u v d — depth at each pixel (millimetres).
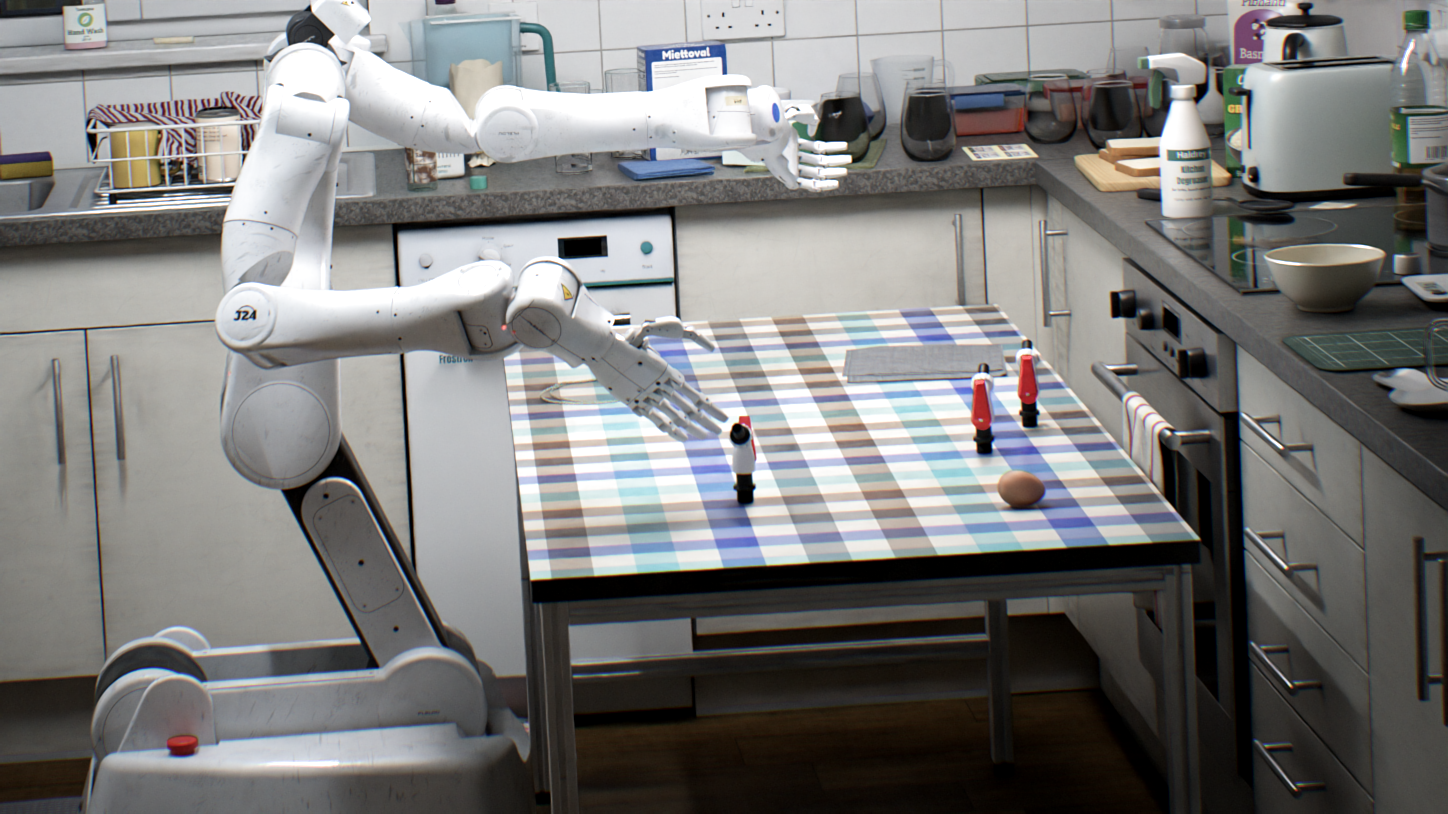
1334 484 4402
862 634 6300
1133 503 4536
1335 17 5977
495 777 4868
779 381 5358
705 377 5413
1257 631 4845
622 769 6025
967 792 5821
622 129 5248
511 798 4914
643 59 6310
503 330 4559
